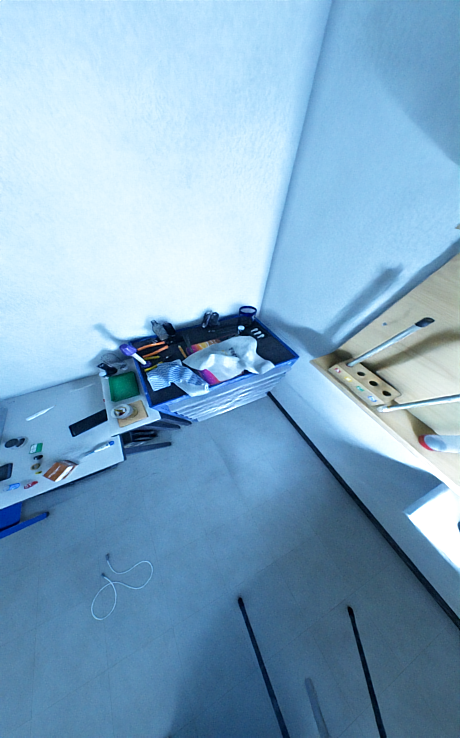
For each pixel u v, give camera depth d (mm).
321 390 799
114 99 266
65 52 226
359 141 308
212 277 622
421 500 459
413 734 659
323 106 325
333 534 996
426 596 861
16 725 667
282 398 1289
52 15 206
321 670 739
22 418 742
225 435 1332
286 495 1106
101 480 1152
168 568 914
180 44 248
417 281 334
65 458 649
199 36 248
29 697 701
